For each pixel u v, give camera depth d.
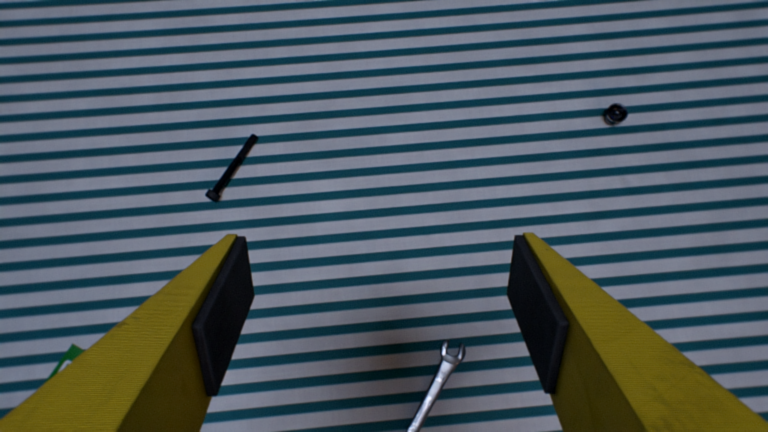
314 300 0.456
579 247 0.471
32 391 0.436
